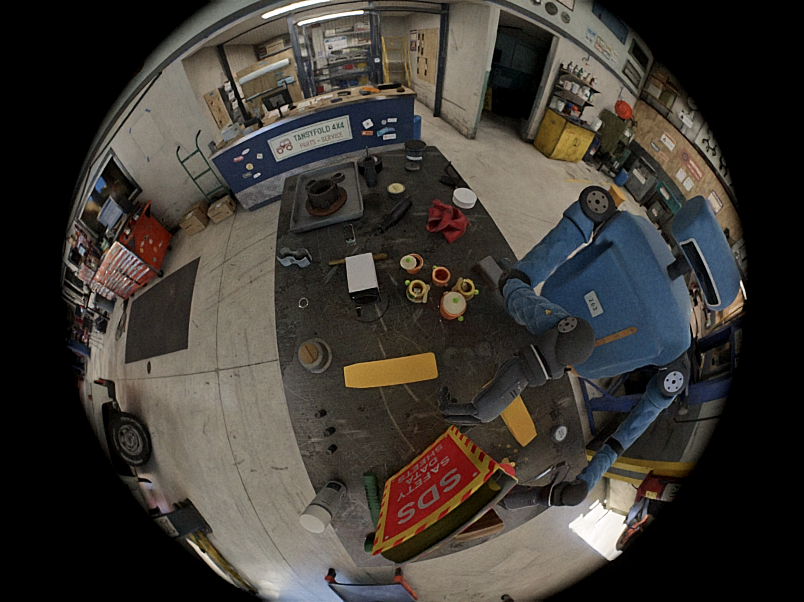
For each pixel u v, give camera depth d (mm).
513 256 703
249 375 1261
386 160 959
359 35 2320
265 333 1418
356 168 868
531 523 672
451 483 230
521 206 2021
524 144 2812
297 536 637
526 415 453
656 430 410
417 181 876
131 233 879
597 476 194
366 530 309
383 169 921
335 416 483
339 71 1957
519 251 1748
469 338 580
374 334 587
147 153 784
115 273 893
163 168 1147
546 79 1619
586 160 2831
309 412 483
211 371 1236
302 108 1327
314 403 496
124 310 1356
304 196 846
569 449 394
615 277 308
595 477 194
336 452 435
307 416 477
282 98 1145
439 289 647
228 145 1186
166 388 1051
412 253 704
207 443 916
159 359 1176
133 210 934
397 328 595
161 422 840
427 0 944
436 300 632
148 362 1121
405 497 266
